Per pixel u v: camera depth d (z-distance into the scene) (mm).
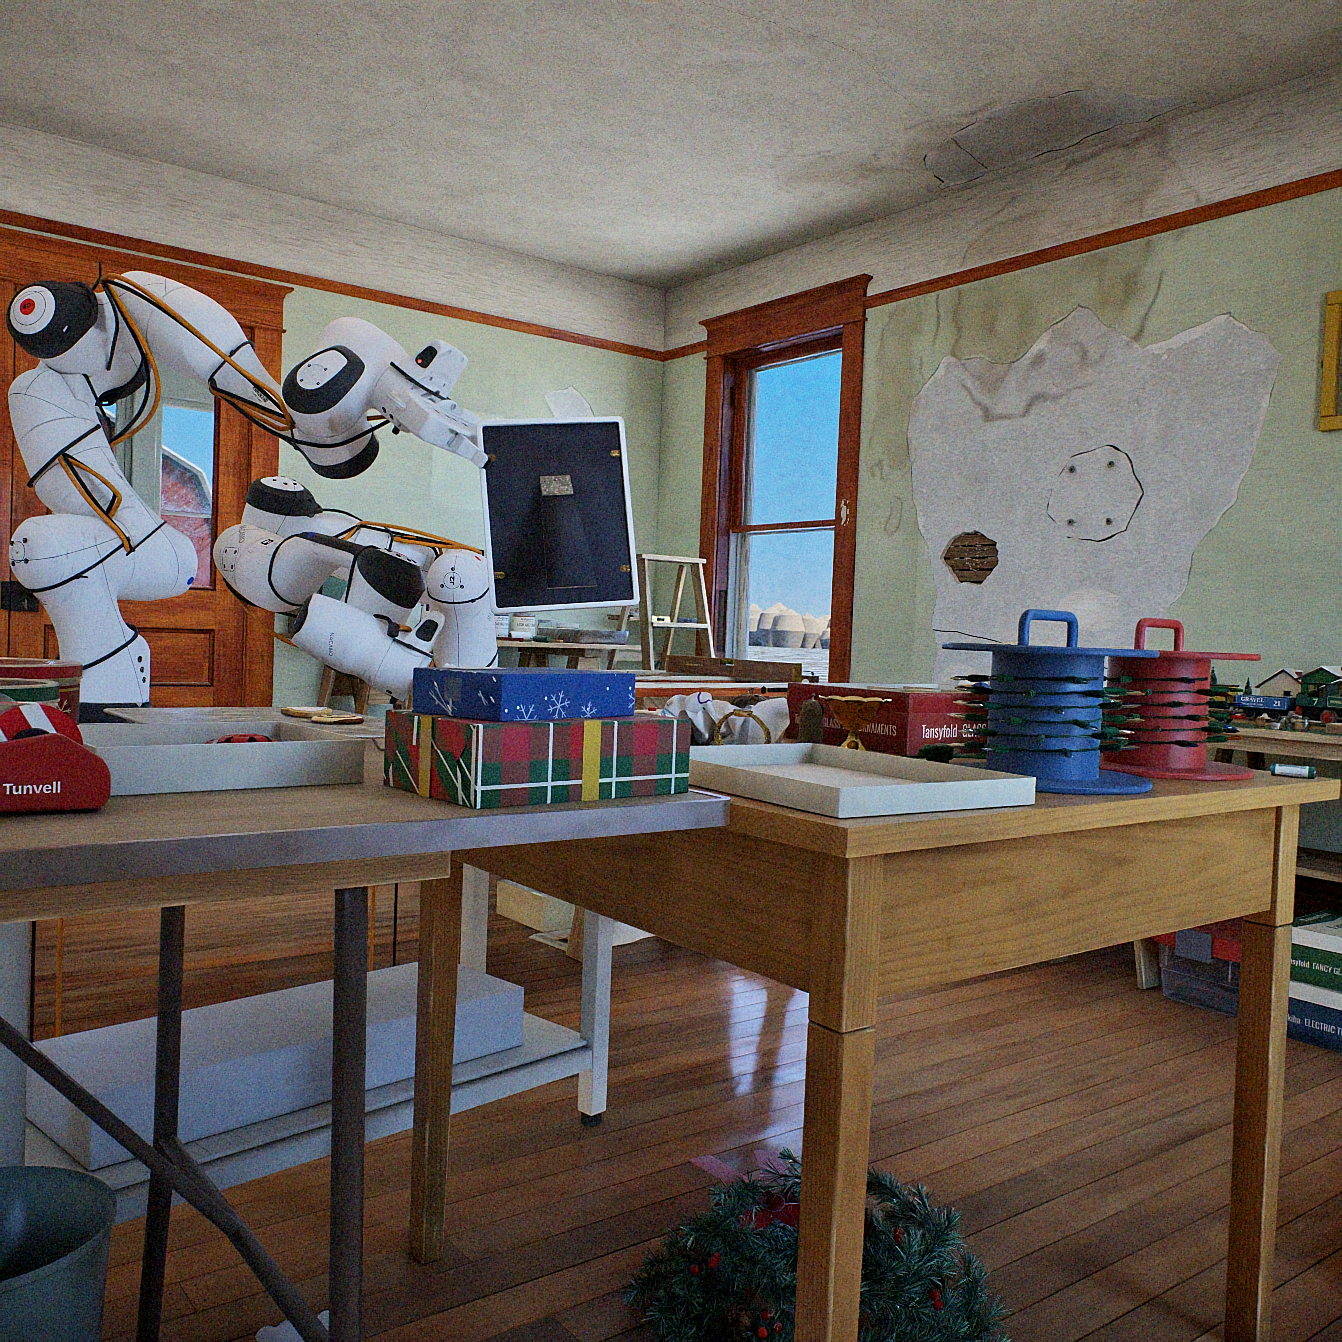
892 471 4908
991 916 1125
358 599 1667
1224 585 3792
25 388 1638
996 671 1316
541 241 5447
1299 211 3619
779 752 1370
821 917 1019
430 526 5419
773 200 4821
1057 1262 1690
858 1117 1016
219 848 699
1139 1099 2313
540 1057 2013
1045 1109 2246
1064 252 4256
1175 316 3933
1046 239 4331
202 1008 1875
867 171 4485
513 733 858
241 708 1418
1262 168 3709
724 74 3750
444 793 872
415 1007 1920
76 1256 1101
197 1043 1722
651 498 6160
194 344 1610
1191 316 3889
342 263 5111
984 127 4065
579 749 897
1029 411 4383
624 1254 1667
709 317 5865
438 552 2081
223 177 4797
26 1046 983
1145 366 4017
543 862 1394
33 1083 1663
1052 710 1270
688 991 2897
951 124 4049
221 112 4178
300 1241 1668
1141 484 4023
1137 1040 2661
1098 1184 1940
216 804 819
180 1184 1062
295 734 1060
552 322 5752
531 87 3892
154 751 852
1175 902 1323
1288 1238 1785
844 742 1514
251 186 4865
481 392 5541
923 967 1070
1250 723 2901
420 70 3802
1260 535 3703
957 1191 1897
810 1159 1027
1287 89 3651
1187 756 1448
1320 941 2676
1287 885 1463
